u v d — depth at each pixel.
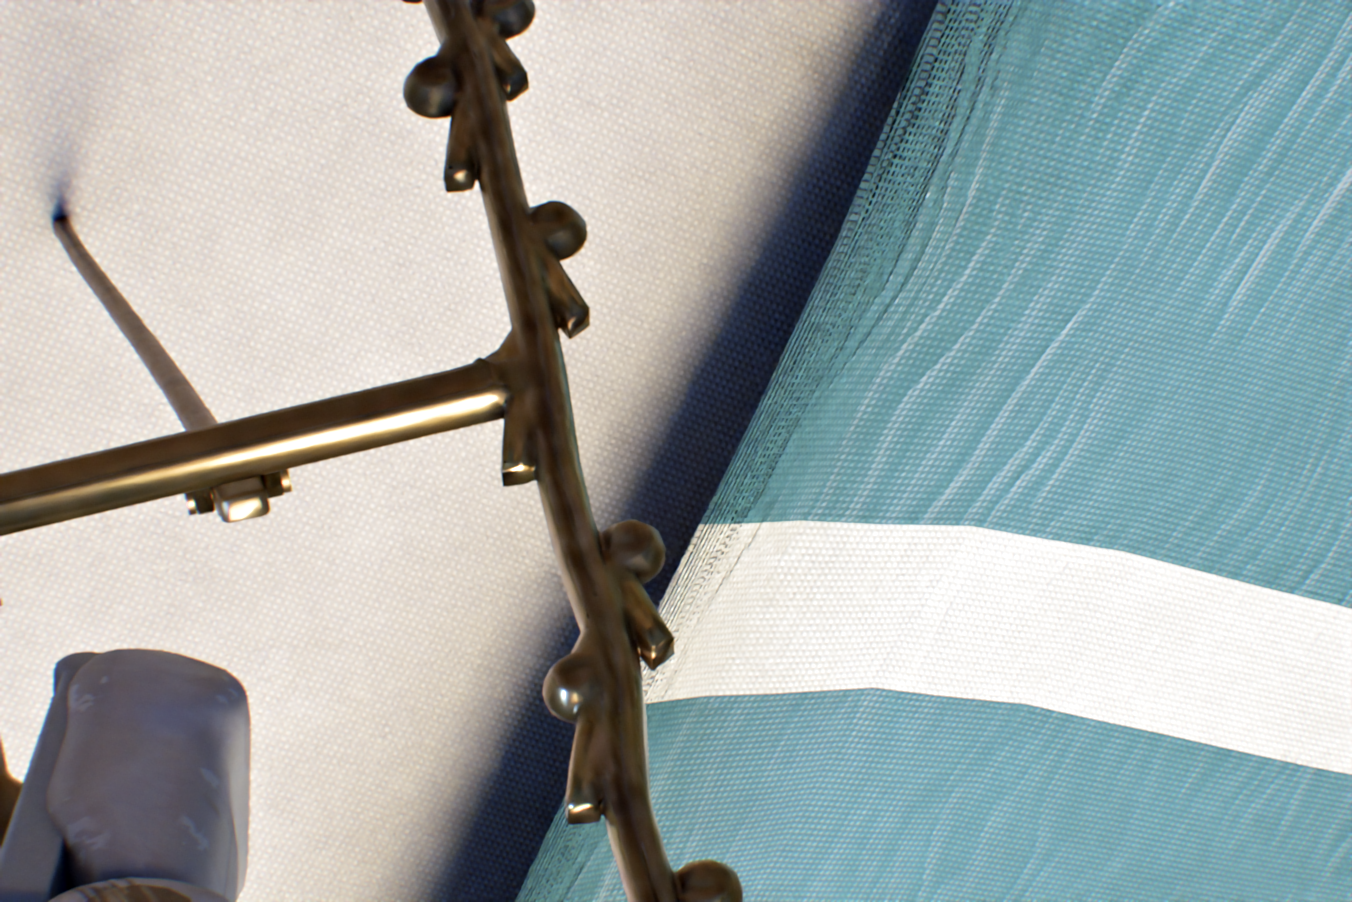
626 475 0.564
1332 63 0.538
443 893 0.603
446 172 0.376
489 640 0.575
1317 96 0.542
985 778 0.615
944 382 0.545
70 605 0.548
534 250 0.367
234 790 0.220
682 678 0.552
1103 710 0.615
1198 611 0.608
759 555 0.546
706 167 0.535
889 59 0.533
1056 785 0.622
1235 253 0.558
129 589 0.549
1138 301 0.557
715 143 0.533
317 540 0.554
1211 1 0.520
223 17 0.498
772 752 0.581
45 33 0.492
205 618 0.556
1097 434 0.573
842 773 0.597
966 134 0.517
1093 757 0.621
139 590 0.550
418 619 0.568
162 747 0.214
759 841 0.595
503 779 0.592
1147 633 0.607
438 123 0.517
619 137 0.527
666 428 0.560
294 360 0.534
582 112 0.523
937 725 0.601
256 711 0.570
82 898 0.194
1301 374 0.583
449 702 0.580
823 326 0.523
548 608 0.574
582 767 0.328
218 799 0.212
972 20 0.509
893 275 0.525
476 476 0.555
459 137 0.379
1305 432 0.591
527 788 0.595
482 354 0.543
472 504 0.558
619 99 0.524
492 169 0.375
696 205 0.538
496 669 0.579
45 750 0.213
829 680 0.578
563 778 0.596
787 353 0.522
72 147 0.503
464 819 0.595
